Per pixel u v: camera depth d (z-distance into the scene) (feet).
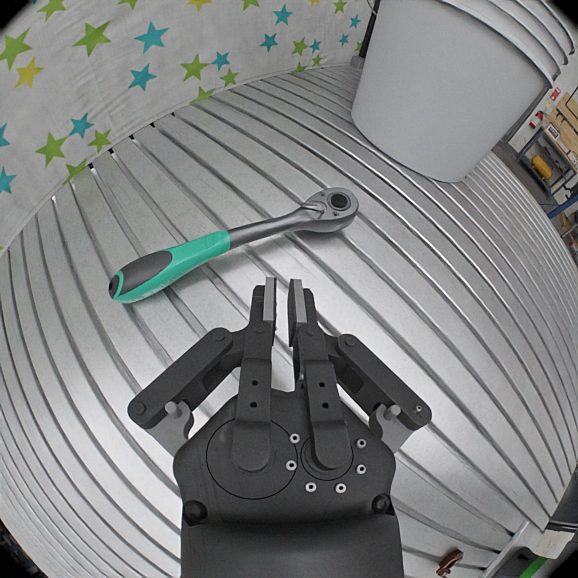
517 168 7.386
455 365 0.724
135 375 0.602
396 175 1.022
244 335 0.369
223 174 0.897
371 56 0.740
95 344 0.609
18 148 0.426
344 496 0.191
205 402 0.642
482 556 0.336
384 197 0.951
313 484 0.198
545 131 4.966
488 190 1.162
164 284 0.644
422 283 0.823
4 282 0.590
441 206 0.999
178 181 0.904
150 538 0.392
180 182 0.891
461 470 0.574
